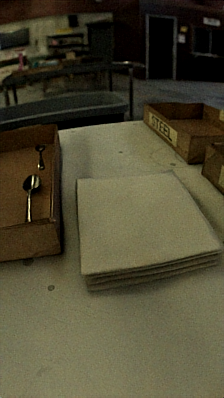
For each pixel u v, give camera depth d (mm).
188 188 339
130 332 173
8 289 206
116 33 7655
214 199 315
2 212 299
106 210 263
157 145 469
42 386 133
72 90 5316
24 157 440
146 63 6182
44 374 141
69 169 397
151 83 5868
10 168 405
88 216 255
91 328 176
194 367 143
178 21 5547
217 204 305
